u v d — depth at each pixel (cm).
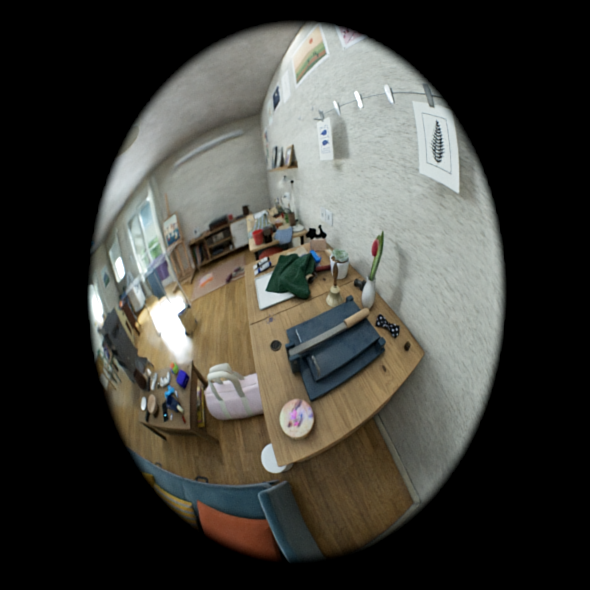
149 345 156.9
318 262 85.7
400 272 52.4
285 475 70.6
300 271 78.6
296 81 64.4
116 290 175.4
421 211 34.2
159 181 179.1
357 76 26.1
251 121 217.9
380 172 46.4
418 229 37.9
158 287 145.8
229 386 101.3
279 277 81.7
